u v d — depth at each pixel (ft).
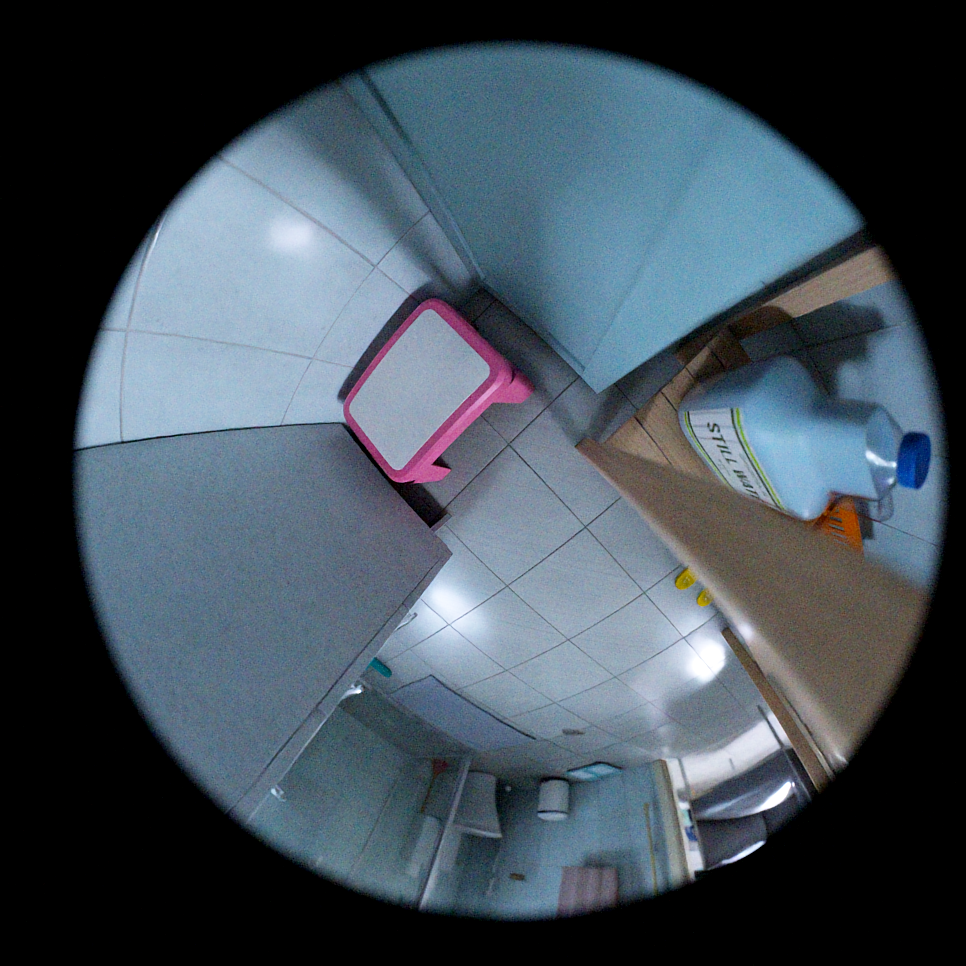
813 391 0.475
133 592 0.255
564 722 2.854
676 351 1.687
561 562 2.257
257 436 1.099
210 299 0.448
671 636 2.259
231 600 0.571
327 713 0.581
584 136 0.201
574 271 0.671
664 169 0.183
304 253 0.645
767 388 0.564
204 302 0.434
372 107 0.238
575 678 2.584
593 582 2.252
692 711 2.503
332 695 0.648
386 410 1.497
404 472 1.572
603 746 2.943
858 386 0.528
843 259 0.246
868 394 0.490
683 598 2.142
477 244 1.011
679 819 1.659
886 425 0.260
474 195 0.589
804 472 0.545
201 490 0.665
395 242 0.942
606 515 2.097
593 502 2.093
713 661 2.254
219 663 0.403
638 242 0.372
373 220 0.744
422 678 3.054
